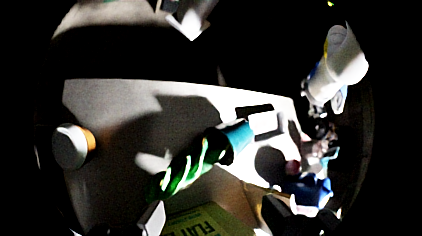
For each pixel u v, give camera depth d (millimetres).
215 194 401
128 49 1163
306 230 52
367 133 1224
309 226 52
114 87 321
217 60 1553
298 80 2211
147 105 352
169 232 254
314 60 2329
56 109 823
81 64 959
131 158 321
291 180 508
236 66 1658
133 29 1192
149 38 1256
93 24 1002
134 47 1188
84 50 970
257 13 1330
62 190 334
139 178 323
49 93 779
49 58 740
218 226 262
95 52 1023
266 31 1350
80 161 183
